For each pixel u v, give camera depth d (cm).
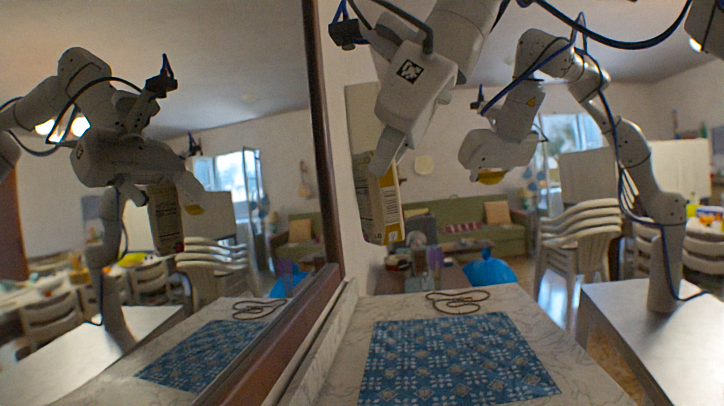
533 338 52.6
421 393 43.1
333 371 52.6
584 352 43.2
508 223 430.3
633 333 53.2
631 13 194.5
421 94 21.9
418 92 21.9
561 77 46.0
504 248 392.2
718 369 30.6
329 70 94.0
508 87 49.5
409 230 234.5
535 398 36.1
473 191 479.3
